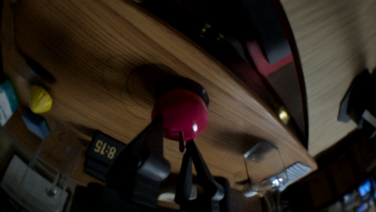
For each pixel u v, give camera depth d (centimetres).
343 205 120.0
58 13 12.6
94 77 19.0
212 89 19.3
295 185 142.6
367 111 17.9
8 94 18.7
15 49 14.0
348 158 153.5
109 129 26.1
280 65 89.2
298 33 19.2
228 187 33.5
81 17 13.5
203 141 26.1
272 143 25.9
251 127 23.3
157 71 18.1
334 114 29.7
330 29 16.6
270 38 70.0
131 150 11.4
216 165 31.5
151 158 8.1
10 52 14.9
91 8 12.9
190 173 16.2
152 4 27.7
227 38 96.3
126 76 18.8
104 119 24.5
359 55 17.0
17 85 20.7
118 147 27.3
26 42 14.4
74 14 13.1
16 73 18.5
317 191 185.1
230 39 96.5
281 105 34.2
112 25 14.5
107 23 14.3
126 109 22.5
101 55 16.9
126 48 16.3
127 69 18.1
